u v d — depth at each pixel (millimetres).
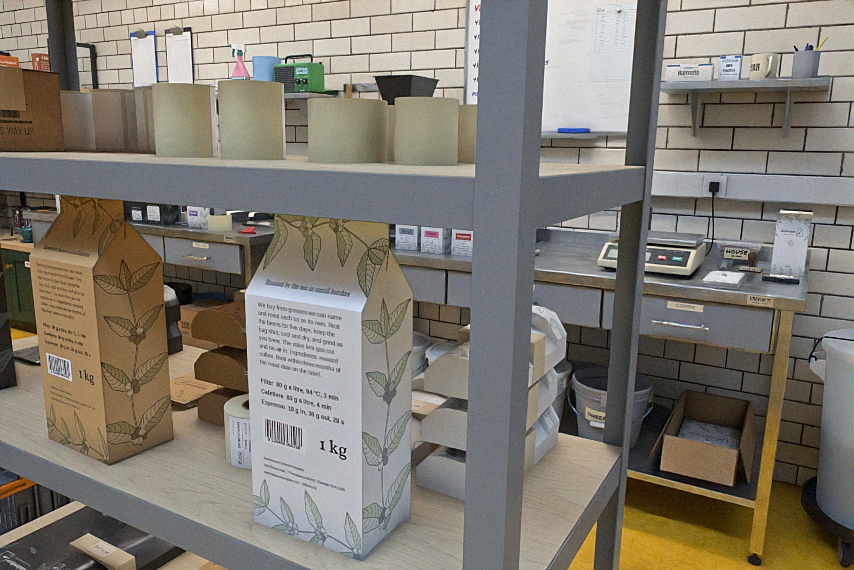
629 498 2566
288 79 3369
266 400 678
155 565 1266
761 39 2482
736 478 2281
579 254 2671
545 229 2957
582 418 2466
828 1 2360
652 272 2312
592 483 814
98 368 812
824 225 2483
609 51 2745
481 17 457
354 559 657
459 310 3328
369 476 651
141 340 854
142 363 859
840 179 2393
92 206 842
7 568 1252
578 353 3053
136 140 1133
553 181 528
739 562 2180
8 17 4774
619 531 925
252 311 666
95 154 935
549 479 822
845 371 2114
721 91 2500
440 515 738
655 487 2653
